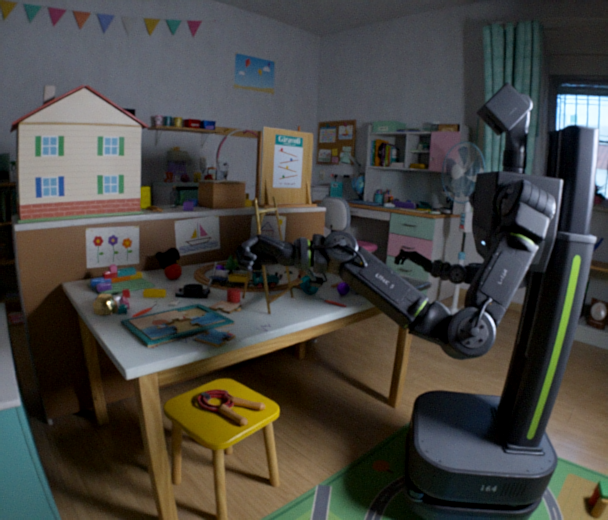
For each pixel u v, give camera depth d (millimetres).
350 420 1539
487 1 2726
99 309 975
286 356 2098
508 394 1063
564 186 822
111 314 996
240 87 3633
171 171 3164
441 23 3090
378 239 3930
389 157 3587
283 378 1860
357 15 3467
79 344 1336
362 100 3898
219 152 3593
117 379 1471
